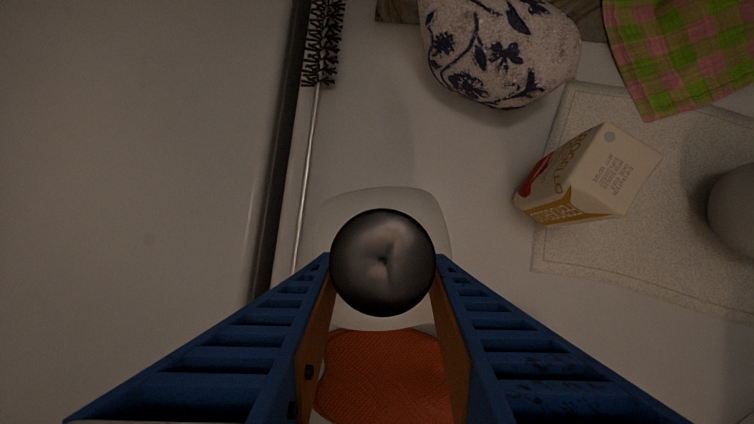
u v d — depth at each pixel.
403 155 0.310
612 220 0.300
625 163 0.199
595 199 0.199
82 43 0.328
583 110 0.312
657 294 0.292
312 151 0.312
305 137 0.314
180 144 0.315
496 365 0.073
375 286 0.108
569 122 0.310
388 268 0.109
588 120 0.311
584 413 0.065
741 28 0.288
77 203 0.310
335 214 0.186
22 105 0.322
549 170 0.230
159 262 0.302
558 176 0.210
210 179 0.310
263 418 0.058
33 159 0.315
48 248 0.305
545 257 0.297
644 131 0.309
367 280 0.109
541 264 0.297
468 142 0.311
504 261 0.298
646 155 0.198
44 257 0.304
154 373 0.069
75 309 0.298
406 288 0.108
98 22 0.331
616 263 0.296
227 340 0.083
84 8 0.333
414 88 0.318
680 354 0.286
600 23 0.319
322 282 0.110
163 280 0.300
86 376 0.292
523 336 0.082
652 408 0.061
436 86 0.318
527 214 0.302
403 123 0.314
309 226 0.304
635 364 0.286
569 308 0.292
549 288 0.294
